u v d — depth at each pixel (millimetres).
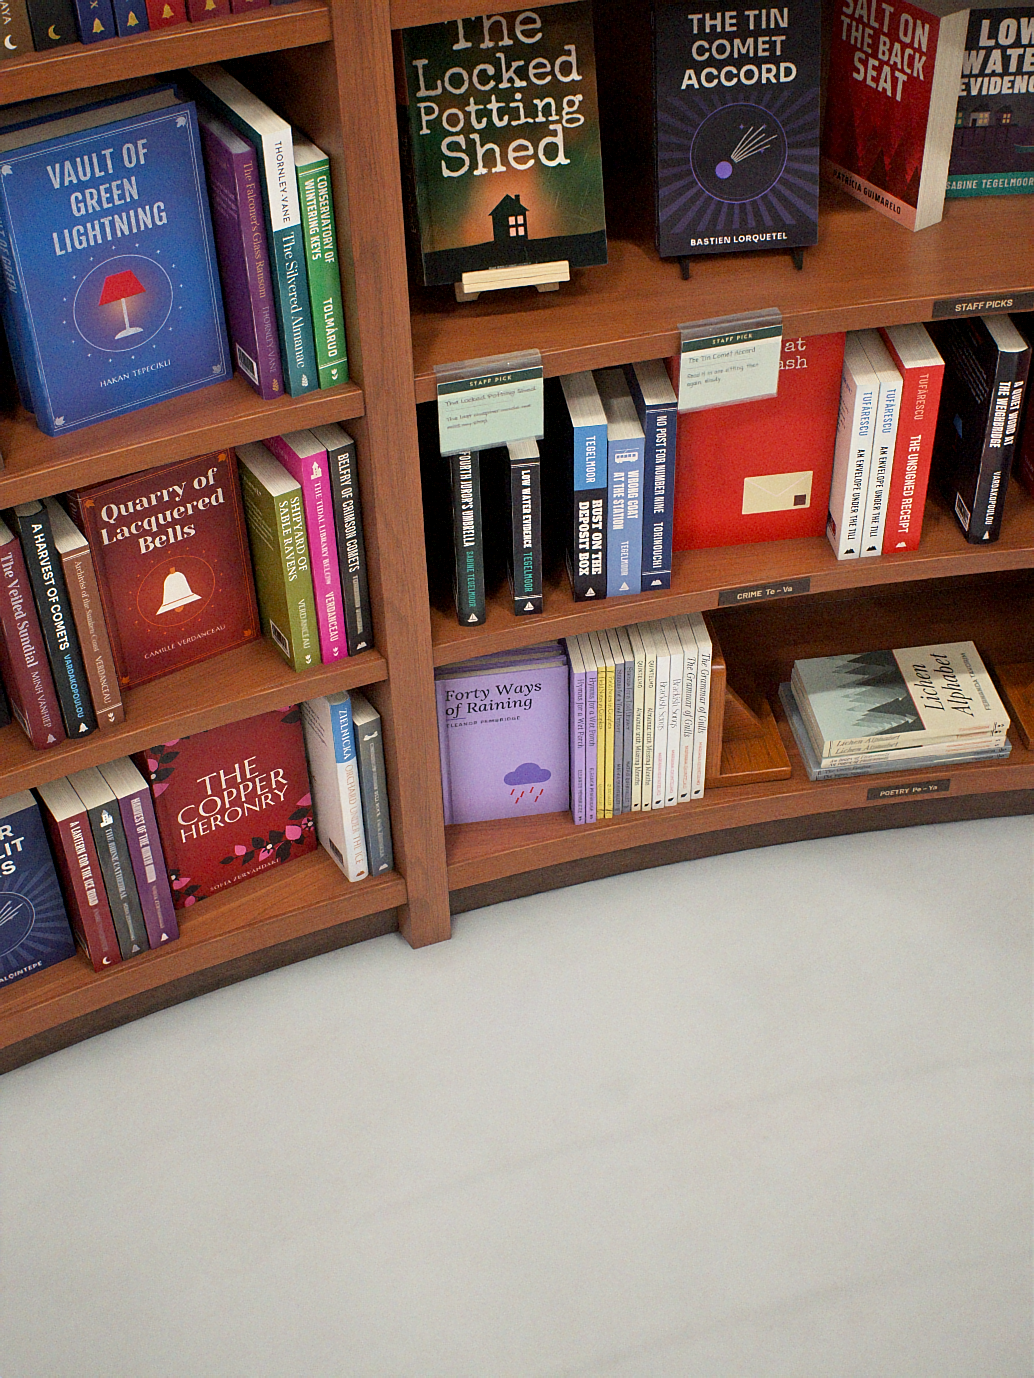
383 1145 1902
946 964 2053
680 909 2115
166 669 1801
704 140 1705
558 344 1667
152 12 1377
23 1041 1960
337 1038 1998
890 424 1812
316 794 2001
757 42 1675
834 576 1901
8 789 1724
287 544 1710
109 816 1820
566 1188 1863
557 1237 1824
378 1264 1808
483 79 1609
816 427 1850
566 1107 1930
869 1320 1756
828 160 1851
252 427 1604
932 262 1753
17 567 1610
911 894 2125
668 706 1988
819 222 1809
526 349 1663
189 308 1579
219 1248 1823
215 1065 1976
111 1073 1972
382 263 1548
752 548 1926
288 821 2000
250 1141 1909
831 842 2183
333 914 2007
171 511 1701
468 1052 1982
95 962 1922
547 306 1712
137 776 1831
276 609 1785
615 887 2140
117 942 1923
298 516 1699
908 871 2149
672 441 1770
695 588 1882
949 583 2333
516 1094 1943
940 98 1714
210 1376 1730
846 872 2150
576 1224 1834
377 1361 1737
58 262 1495
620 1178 1870
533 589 1839
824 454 1873
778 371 1802
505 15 1592
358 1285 1792
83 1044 1999
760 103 1697
